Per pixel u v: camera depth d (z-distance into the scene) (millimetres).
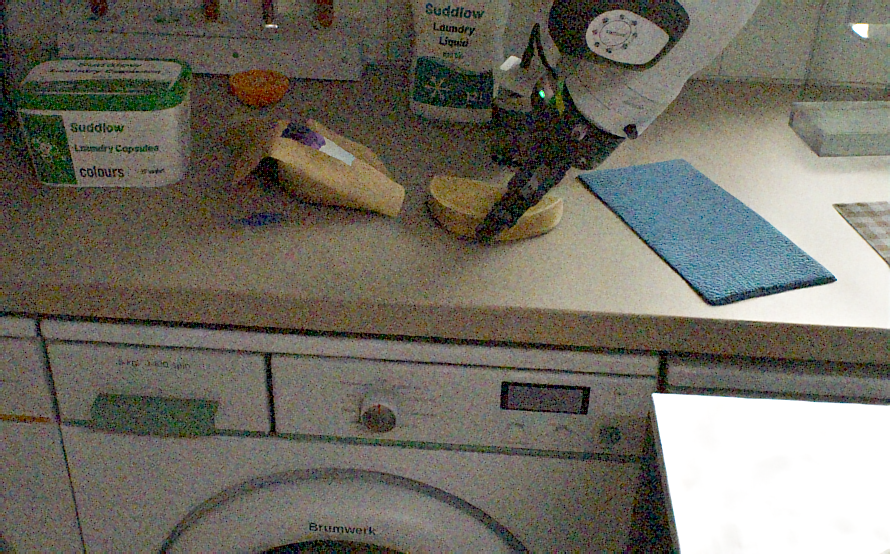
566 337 959
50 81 1102
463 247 1038
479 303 951
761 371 976
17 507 1149
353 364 1016
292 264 1002
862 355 946
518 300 957
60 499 1138
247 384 1036
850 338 938
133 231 1050
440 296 960
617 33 822
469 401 1027
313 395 1037
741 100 1390
